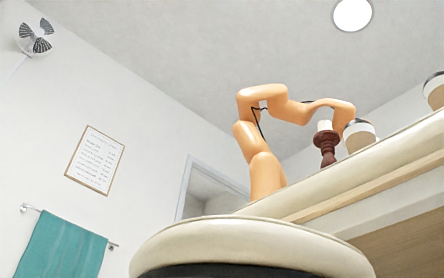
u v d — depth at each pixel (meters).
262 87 1.262
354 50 2.560
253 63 2.777
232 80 2.936
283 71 2.800
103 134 2.463
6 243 1.702
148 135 2.767
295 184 0.638
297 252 0.366
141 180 2.514
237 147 3.473
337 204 0.539
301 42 2.573
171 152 2.847
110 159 2.403
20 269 1.624
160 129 2.888
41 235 1.777
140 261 0.446
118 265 2.078
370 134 0.632
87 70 2.655
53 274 1.703
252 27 2.529
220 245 0.366
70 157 2.214
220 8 2.441
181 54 2.790
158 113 2.961
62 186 2.082
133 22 2.605
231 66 2.825
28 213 1.861
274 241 0.364
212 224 0.382
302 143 3.437
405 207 0.455
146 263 0.433
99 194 2.231
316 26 2.453
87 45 2.776
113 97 2.708
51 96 2.326
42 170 2.040
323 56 2.641
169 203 2.583
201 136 3.191
